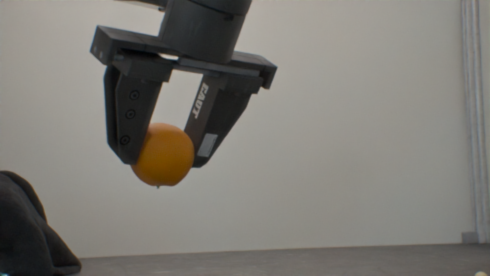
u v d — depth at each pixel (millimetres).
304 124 1134
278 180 1121
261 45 1135
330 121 1141
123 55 503
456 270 761
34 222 712
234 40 526
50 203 1067
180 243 1090
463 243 1152
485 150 1155
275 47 1138
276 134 1126
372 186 1143
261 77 583
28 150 1069
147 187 1090
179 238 1090
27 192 841
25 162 1066
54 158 1073
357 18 1162
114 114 541
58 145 1075
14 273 705
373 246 1122
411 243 1144
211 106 561
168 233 1089
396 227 1143
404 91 1164
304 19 1149
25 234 702
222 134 580
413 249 1048
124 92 511
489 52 1140
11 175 819
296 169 1126
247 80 558
